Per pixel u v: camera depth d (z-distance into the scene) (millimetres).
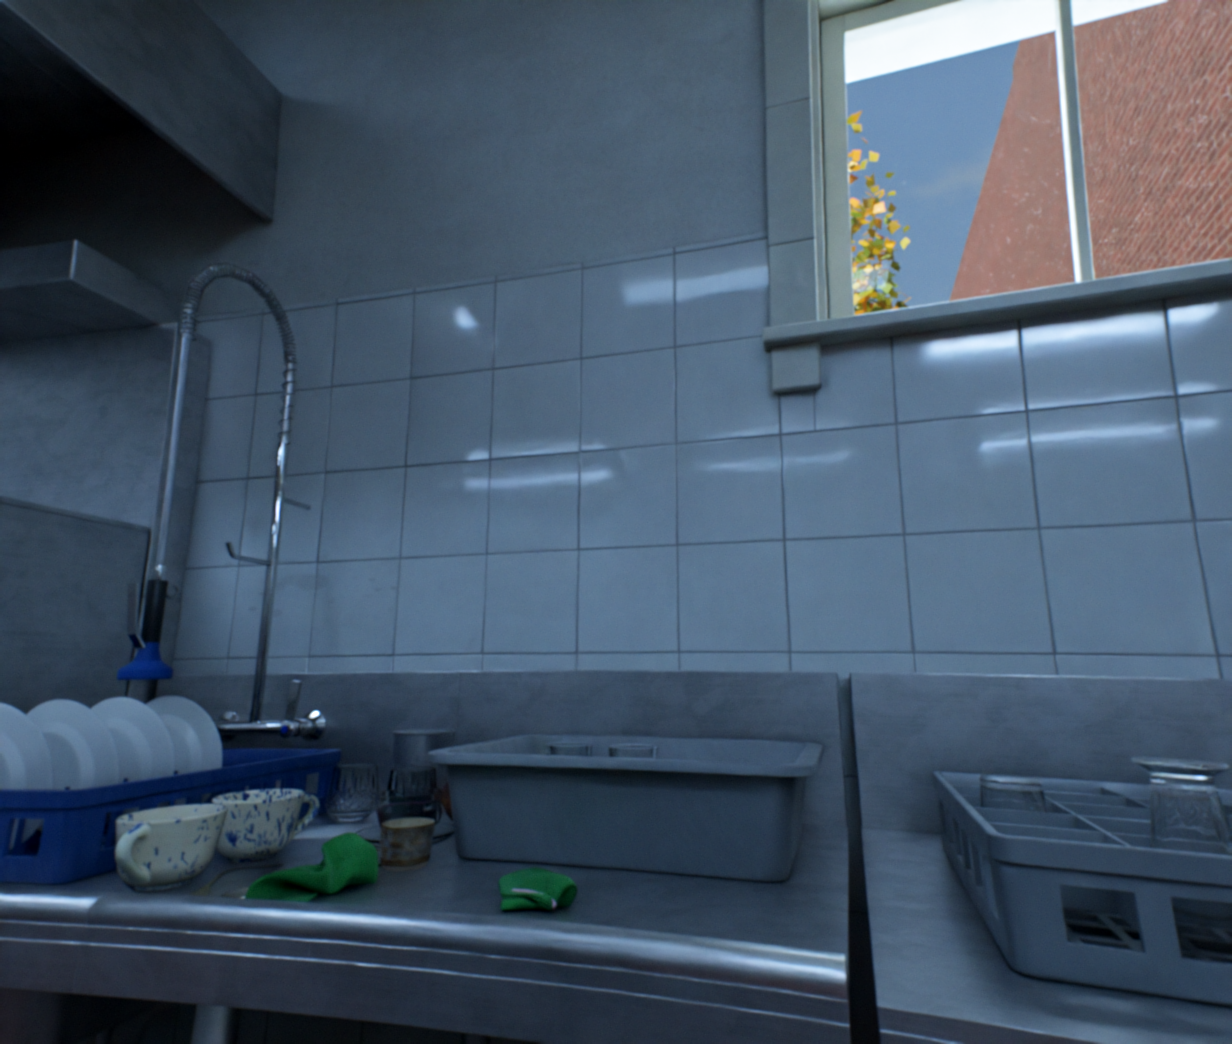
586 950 636
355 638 1630
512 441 1615
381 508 1676
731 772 886
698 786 919
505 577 1558
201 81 1742
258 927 724
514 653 1522
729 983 603
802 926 742
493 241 1727
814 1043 577
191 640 1747
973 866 805
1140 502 1263
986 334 1381
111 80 1533
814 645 1358
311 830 1201
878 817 1234
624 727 1377
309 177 1915
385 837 953
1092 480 1288
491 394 1653
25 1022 966
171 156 2057
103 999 1029
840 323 1409
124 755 1241
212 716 1631
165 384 1782
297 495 1745
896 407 1400
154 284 1822
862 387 1424
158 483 1732
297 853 1056
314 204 1895
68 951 774
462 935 669
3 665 1424
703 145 1619
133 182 2078
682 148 1633
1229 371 1267
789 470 1433
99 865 975
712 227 1577
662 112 1663
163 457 1747
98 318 1805
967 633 1294
